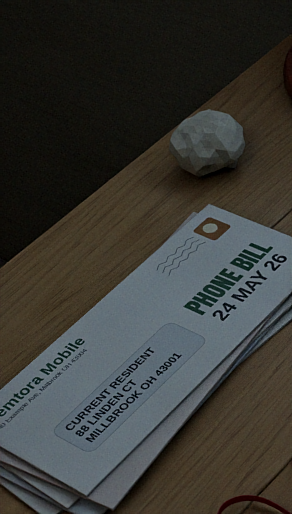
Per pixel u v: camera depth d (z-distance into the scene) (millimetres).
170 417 856
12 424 866
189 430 859
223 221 984
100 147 1683
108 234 1009
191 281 942
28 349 931
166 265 957
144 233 1004
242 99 1111
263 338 906
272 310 911
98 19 1529
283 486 817
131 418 856
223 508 807
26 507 831
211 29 1415
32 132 1764
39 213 1881
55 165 1777
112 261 986
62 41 1599
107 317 926
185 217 1012
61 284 975
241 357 893
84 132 1686
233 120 1032
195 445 850
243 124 1086
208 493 821
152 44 1493
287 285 927
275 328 912
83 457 838
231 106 1106
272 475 825
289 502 808
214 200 1022
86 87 1624
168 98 1534
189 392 867
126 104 1593
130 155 1651
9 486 841
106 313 929
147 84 1543
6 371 918
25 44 1653
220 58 1434
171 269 953
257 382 882
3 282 984
